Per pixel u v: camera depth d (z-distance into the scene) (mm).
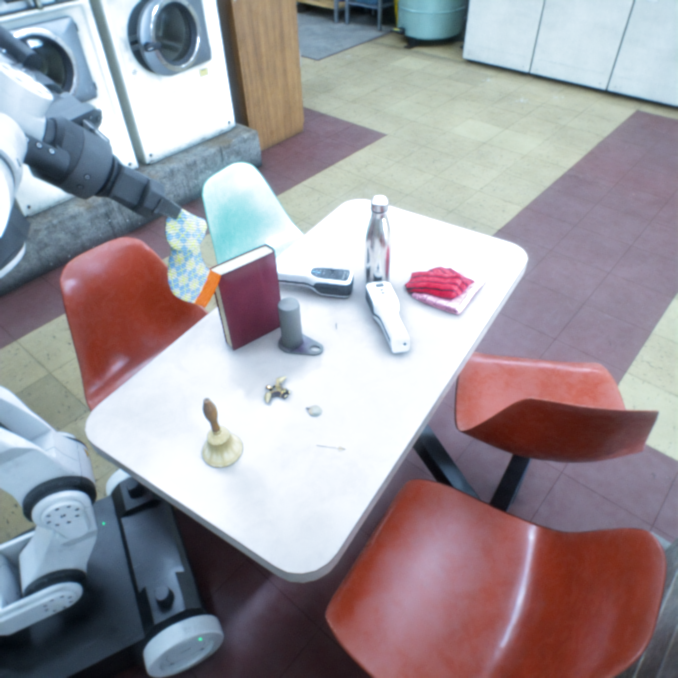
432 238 1609
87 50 2559
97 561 1504
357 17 6122
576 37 4243
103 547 1533
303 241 1610
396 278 1474
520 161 3536
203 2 2894
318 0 6109
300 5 6275
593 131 3845
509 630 1106
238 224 1874
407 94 4416
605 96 4308
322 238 1620
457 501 1298
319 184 3365
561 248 2827
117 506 1603
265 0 3201
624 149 3633
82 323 1471
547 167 3470
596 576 981
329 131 3927
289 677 1441
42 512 1107
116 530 1569
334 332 1324
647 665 1002
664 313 2449
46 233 2659
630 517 1748
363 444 1087
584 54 4271
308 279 1398
